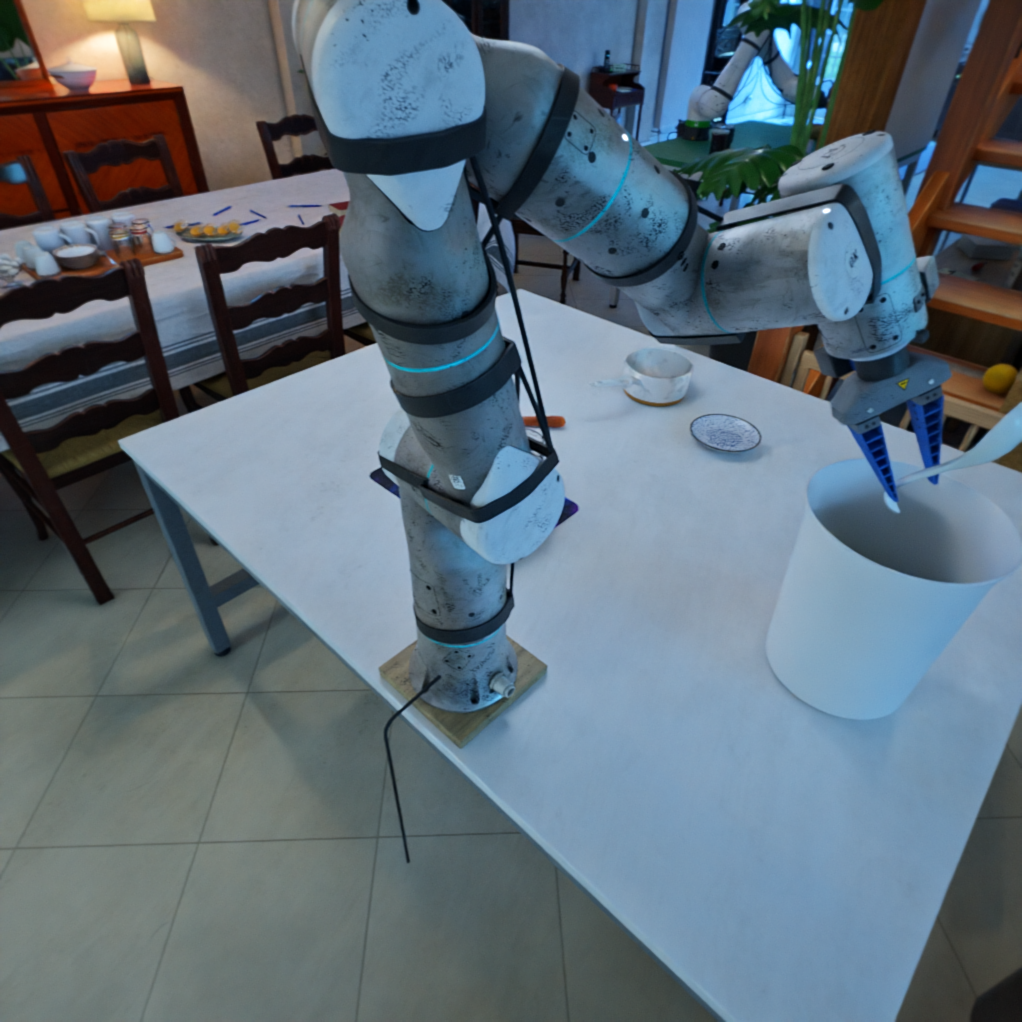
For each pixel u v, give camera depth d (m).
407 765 1.650
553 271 4.403
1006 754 1.706
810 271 0.553
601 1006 1.272
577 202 0.528
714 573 1.172
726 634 1.064
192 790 1.589
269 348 2.118
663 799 0.848
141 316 1.778
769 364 1.833
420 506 0.746
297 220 2.619
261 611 2.034
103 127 3.411
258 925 1.368
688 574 1.169
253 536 1.224
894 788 0.866
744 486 1.374
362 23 0.353
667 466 1.425
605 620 1.082
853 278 0.575
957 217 2.313
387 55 0.365
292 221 2.607
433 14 0.361
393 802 1.576
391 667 0.978
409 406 0.571
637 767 0.882
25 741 1.680
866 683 0.884
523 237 4.956
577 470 1.407
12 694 1.787
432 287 0.479
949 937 1.376
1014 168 3.303
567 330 1.958
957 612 0.788
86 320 1.808
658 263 0.587
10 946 1.330
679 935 0.728
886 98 2.379
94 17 3.330
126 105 3.446
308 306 2.318
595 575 1.162
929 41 3.003
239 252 1.859
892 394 0.714
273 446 1.455
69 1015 1.245
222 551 2.239
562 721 0.934
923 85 3.203
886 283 0.629
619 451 1.466
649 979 1.308
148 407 1.928
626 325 3.748
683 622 1.082
